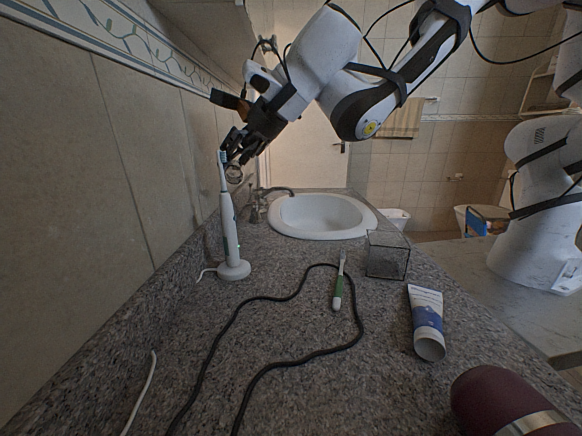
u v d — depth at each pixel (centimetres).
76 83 22.3
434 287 42.8
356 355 30.0
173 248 40.0
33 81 18.5
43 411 17.3
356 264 50.5
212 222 54.1
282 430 22.5
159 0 33.2
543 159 48.7
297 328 34.2
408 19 187.5
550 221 48.8
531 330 41.8
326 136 206.4
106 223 25.7
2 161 16.5
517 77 203.4
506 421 17.6
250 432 22.4
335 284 42.1
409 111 205.8
